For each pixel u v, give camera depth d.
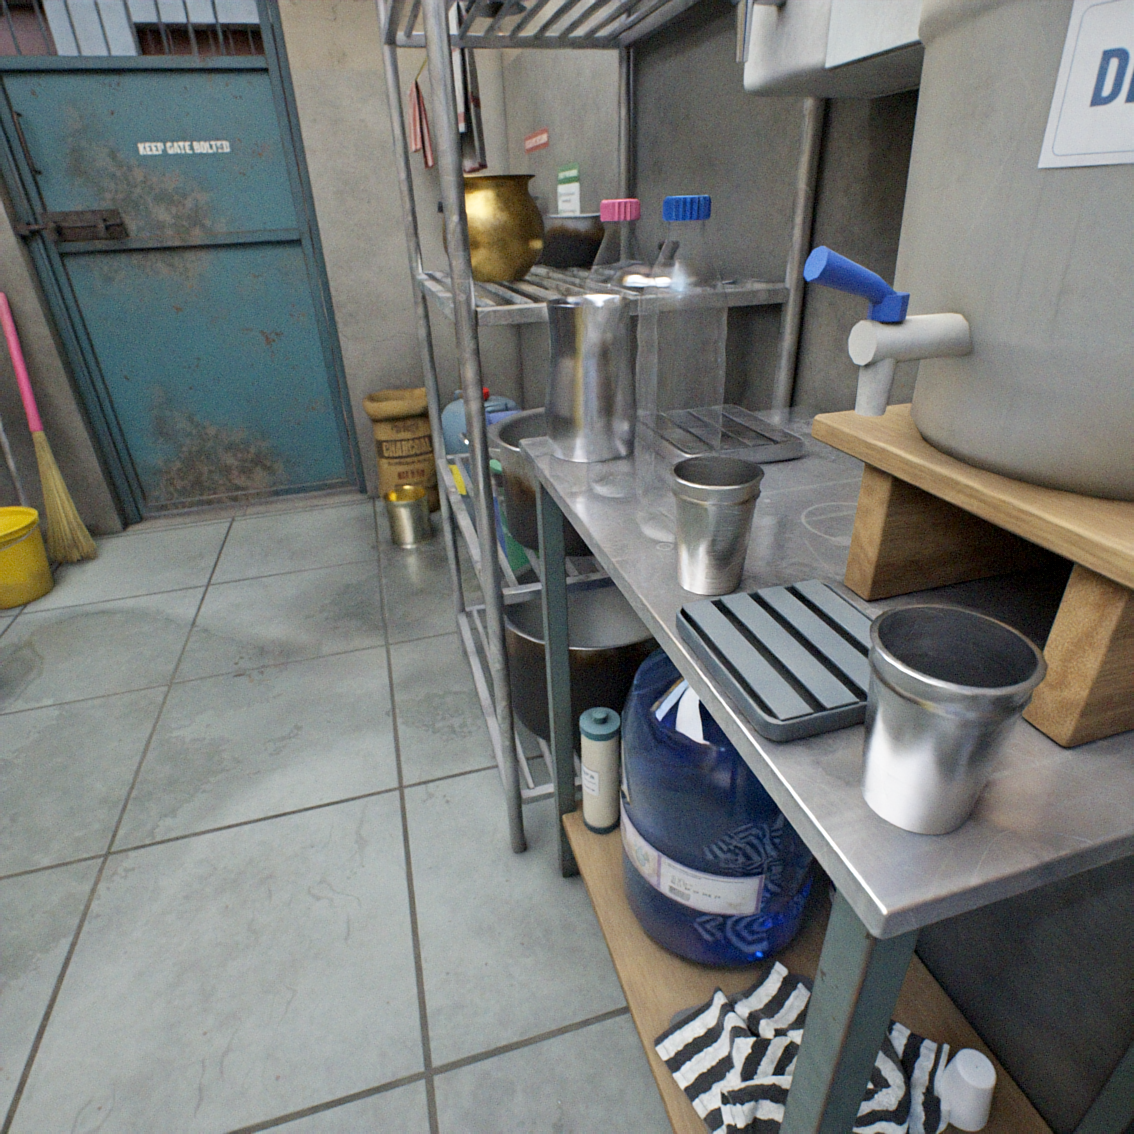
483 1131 0.883
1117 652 0.327
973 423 0.380
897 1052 0.799
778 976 0.870
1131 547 0.298
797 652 0.411
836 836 0.313
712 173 1.127
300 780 1.453
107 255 2.371
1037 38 0.285
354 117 2.290
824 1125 0.399
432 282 1.181
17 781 1.479
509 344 2.766
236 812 1.380
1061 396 0.337
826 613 0.450
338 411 2.794
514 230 1.042
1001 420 0.364
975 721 0.271
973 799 0.302
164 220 2.372
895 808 0.311
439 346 2.694
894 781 0.305
